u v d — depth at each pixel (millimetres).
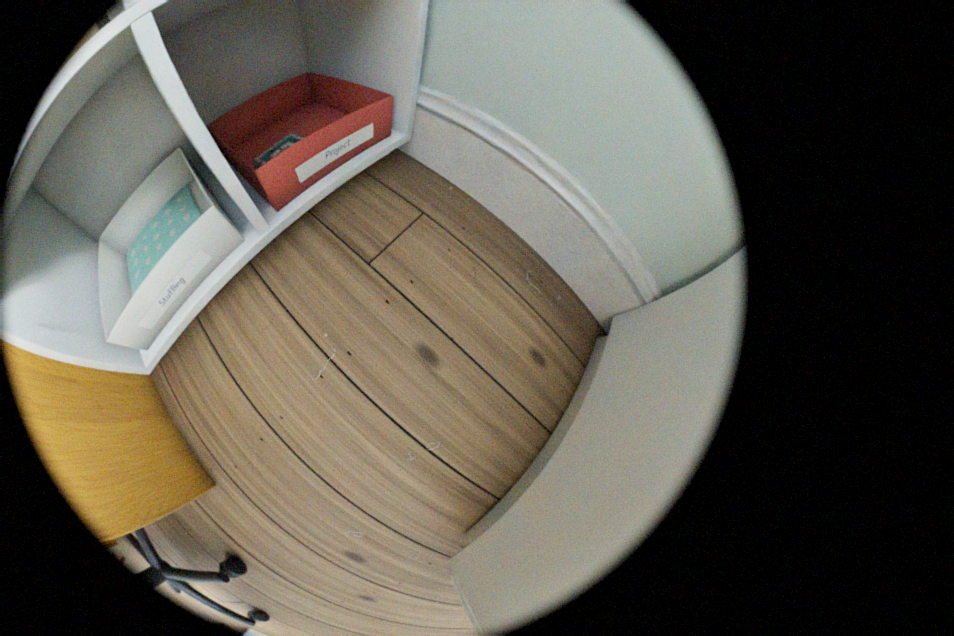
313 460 257
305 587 130
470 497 225
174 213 324
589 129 159
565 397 273
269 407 285
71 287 127
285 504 224
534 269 360
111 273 233
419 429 275
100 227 230
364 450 265
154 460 154
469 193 414
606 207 208
